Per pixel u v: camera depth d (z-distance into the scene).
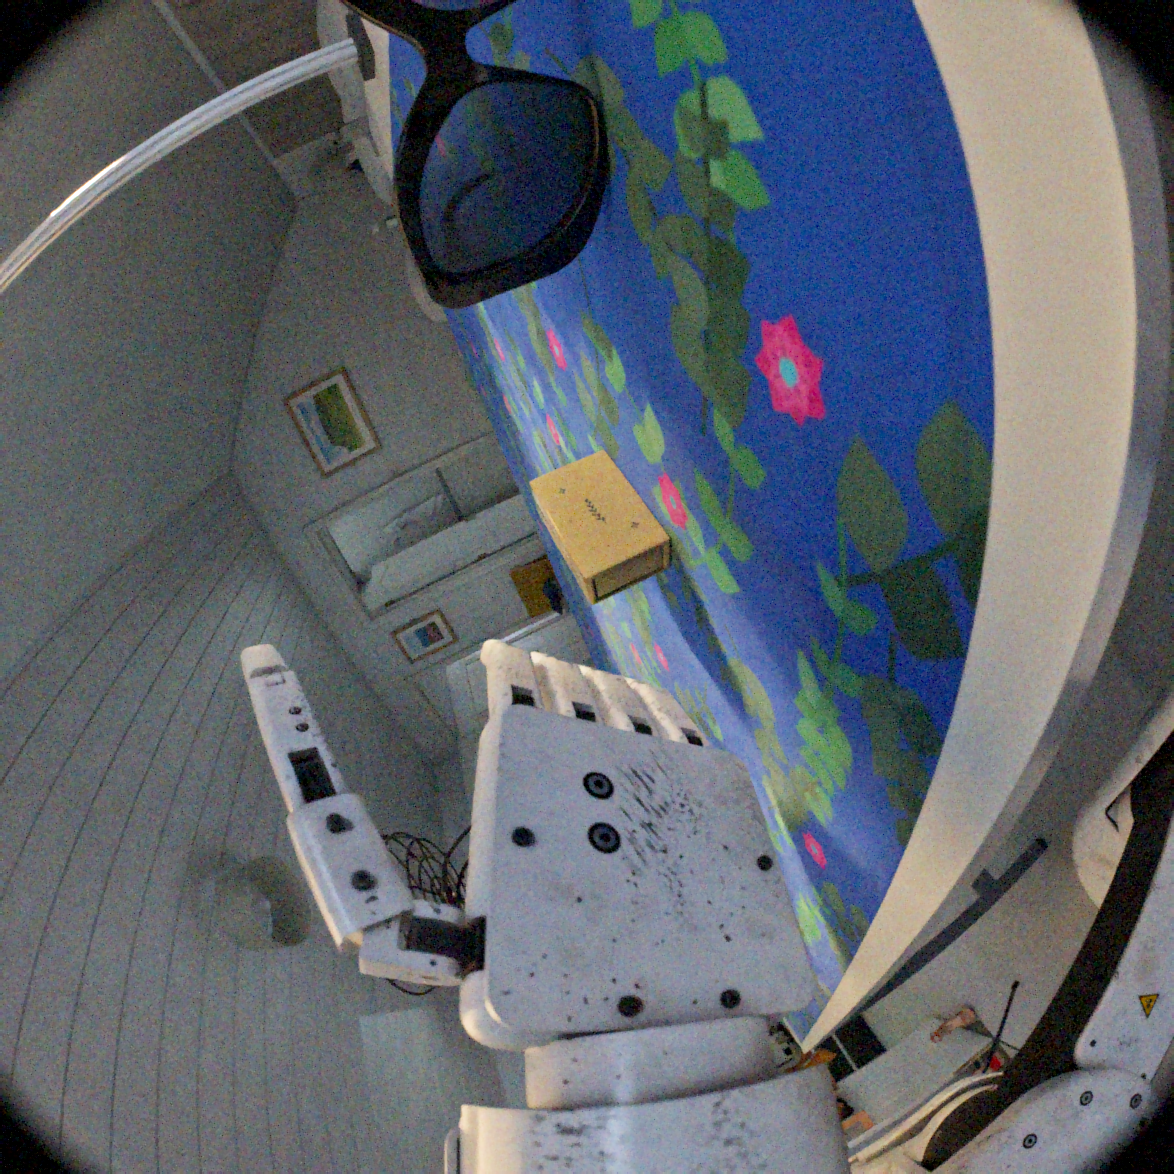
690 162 0.084
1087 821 0.376
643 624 0.386
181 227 1.167
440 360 3.048
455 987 2.441
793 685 0.173
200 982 0.964
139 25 0.337
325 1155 0.821
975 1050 1.106
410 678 4.011
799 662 0.161
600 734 0.135
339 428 3.015
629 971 0.082
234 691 2.051
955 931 0.784
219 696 1.911
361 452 3.137
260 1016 1.088
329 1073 1.154
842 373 0.084
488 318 0.388
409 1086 1.456
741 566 0.173
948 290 0.052
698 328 0.123
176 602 1.845
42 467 0.874
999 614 0.071
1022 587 0.064
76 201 0.217
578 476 0.256
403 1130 1.202
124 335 1.117
